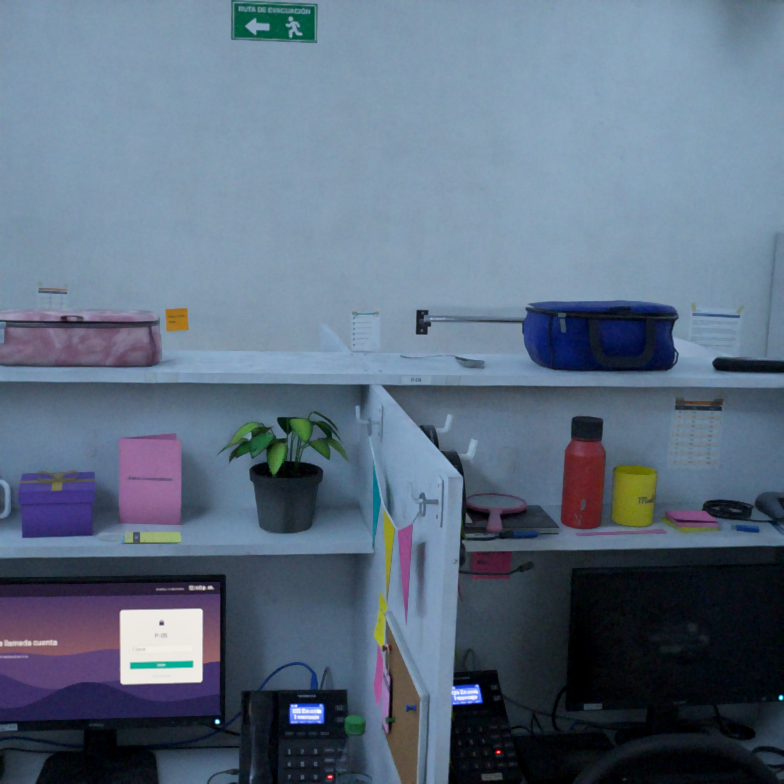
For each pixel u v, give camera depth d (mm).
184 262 3955
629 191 4163
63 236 3875
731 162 4206
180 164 3896
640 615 2105
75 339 1917
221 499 2076
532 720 2179
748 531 2040
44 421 2002
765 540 2020
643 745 1662
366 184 4008
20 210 3838
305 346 4073
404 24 3933
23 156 3810
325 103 3937
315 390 2069
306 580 2128
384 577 1808
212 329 4010
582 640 2092
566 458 2024
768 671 2161
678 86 4124
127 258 3922
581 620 2088
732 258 4271
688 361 2266
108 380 1898
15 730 1943
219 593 1974
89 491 1865
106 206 3881
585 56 4052
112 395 2013
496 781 1979
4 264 3860
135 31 3798
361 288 4069
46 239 3868
